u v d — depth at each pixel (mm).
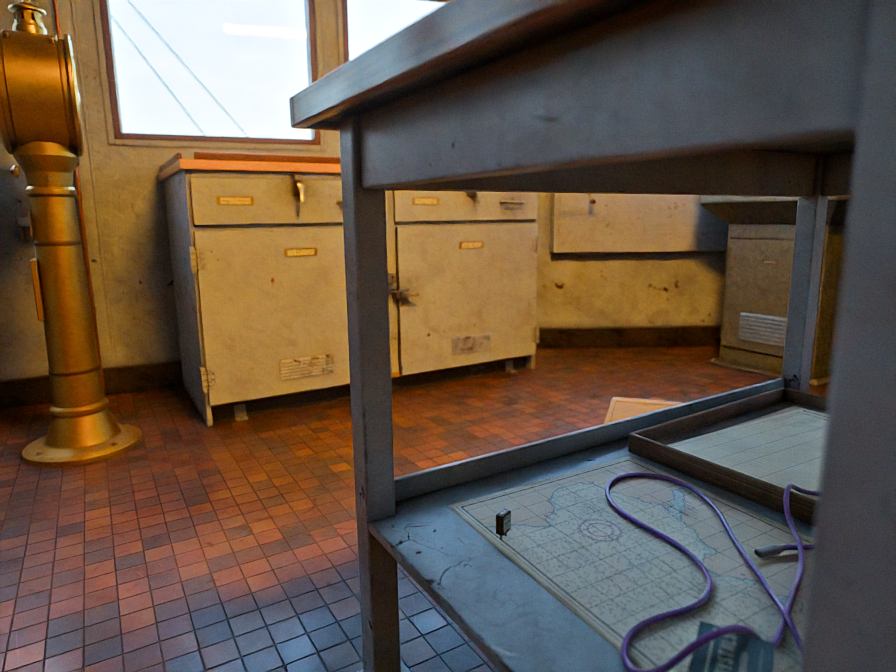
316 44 2579
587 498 874
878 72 246
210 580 1180
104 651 986
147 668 947
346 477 1650
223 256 1993
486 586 669
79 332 1792
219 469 1711
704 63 323
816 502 780
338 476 1657
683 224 3064
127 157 2379
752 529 780
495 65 481
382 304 776
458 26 419
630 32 363
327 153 2681
